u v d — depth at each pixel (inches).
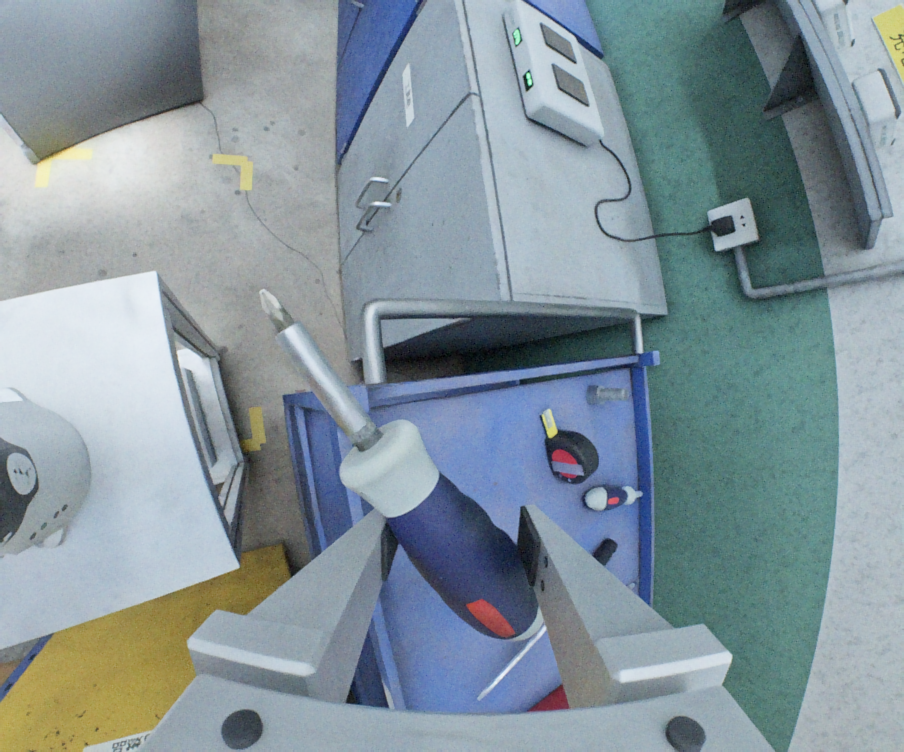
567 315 17.92
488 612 4.82
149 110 30.92
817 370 18.82
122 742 10.82
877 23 11.07
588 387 21.34
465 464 15.96
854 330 16.60
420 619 14.06
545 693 18.20
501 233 18.01
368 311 11.97
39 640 17.82
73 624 9.68
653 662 2.06
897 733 11.86
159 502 12.67
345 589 3.13
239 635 2.10
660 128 25.68
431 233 22.78
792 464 20.48
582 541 20.41
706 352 25.80
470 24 17.86
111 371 11.92
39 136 22.57
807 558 19.23
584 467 16.93
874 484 15.80
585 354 36.73
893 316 14.55
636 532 24.12
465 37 17.61
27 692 11.79
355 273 38.33
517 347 45.91
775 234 20.03
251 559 34.30
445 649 14.61
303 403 19.63
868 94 10.28
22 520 7.10
